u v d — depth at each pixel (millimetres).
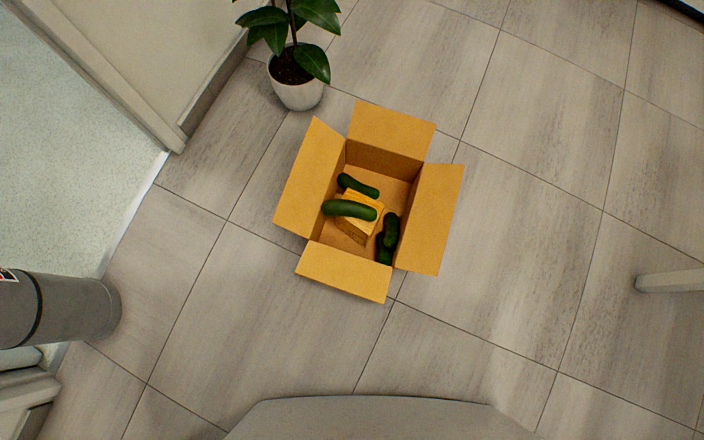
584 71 1218
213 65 1098
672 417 914
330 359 984
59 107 1199
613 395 939
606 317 997
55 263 1052
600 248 1051
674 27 1286
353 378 970
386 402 851
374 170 1094
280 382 968
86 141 1159
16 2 492
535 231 1067
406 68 1210
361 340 996
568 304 1010
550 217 1077
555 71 1215
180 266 1049
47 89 1222
